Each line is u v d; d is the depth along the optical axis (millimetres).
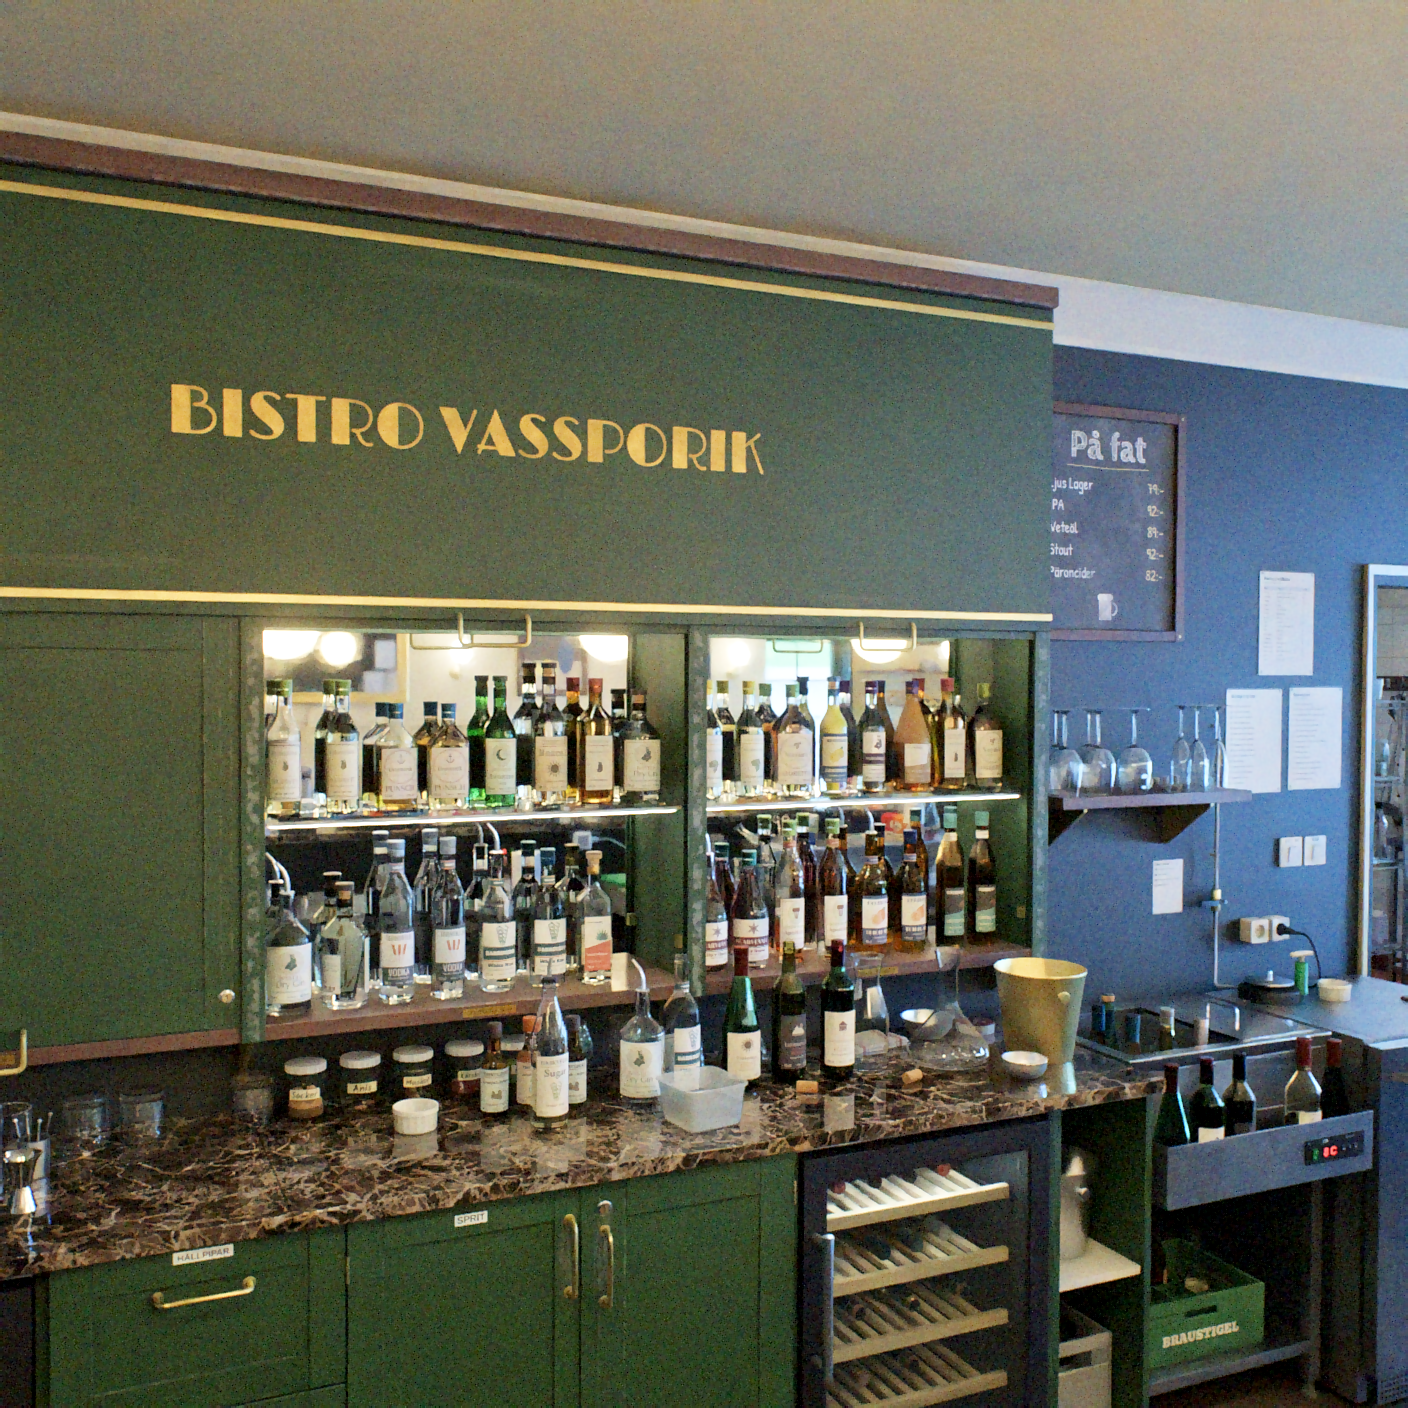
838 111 2474
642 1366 2566
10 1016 2468
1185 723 3850
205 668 2591
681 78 2339
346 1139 2633
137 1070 2736
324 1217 2292
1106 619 3716
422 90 2392
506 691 2937
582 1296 2503
